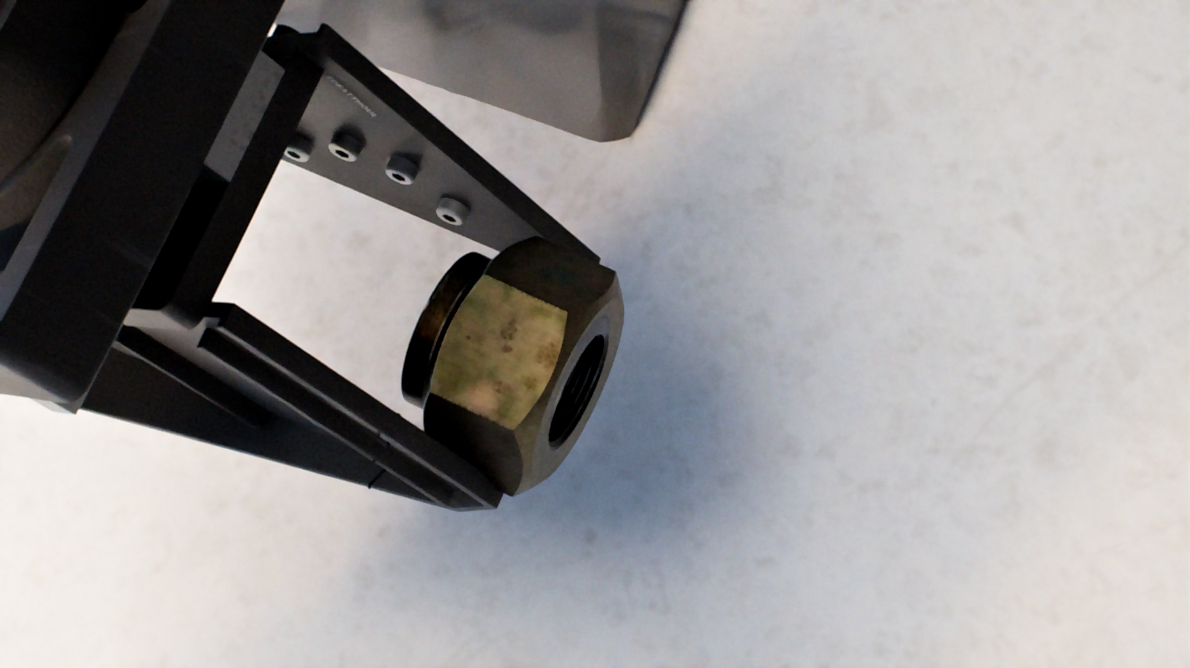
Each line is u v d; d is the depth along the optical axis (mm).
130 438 462
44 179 307
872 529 449
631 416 460
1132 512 449
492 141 485
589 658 441
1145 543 446
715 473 455
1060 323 464
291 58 325
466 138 485
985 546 447
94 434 463
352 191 481
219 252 317
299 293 473
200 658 444
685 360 464
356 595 448
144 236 302
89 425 463
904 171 478
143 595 449
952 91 485
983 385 460
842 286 469
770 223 475
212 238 316
